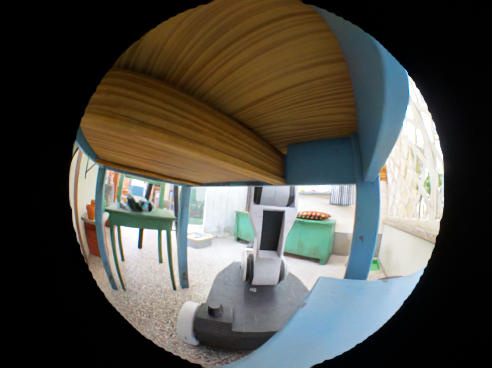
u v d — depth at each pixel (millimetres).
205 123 155
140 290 363
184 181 483
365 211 180
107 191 800
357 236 181
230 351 192
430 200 214
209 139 161
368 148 116
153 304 320
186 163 249
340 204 1427
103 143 117
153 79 89
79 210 201
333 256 1320
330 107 165
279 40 76
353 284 130
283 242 463
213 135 165
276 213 510
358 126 169
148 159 228
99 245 234
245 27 61
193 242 1308
